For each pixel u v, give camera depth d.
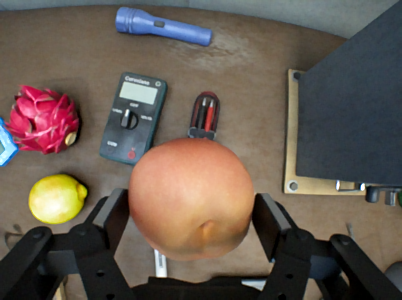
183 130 0.357
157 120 0.335
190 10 0.377
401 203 0.359
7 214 0.327
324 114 0.279
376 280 0.057
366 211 0.362
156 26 0.337
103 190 0.342
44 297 0.065
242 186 0.109
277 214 0.103
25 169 0.337
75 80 0.355
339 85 0.247
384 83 0.172
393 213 0.365
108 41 0.364
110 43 0.364
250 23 0.381
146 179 0.106
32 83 0.351
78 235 0.078
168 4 0.374
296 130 0.355
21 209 0.330
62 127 0.284
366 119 0.198
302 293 0.052
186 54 0.369
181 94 0.362
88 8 0.369
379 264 0.355
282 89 0.373
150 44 0.368
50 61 0.356
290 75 0.363
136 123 0.315
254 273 0.343
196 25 0.375
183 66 0.367
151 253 0.337
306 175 0.313
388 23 0.163
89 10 0.368
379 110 0.179
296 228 0.090
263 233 0.110
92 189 0.341
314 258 0.080
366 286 0.056
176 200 0.096
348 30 0.369
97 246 0.074
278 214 0.103
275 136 0.365
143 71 0.363
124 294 0.051
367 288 0.055
